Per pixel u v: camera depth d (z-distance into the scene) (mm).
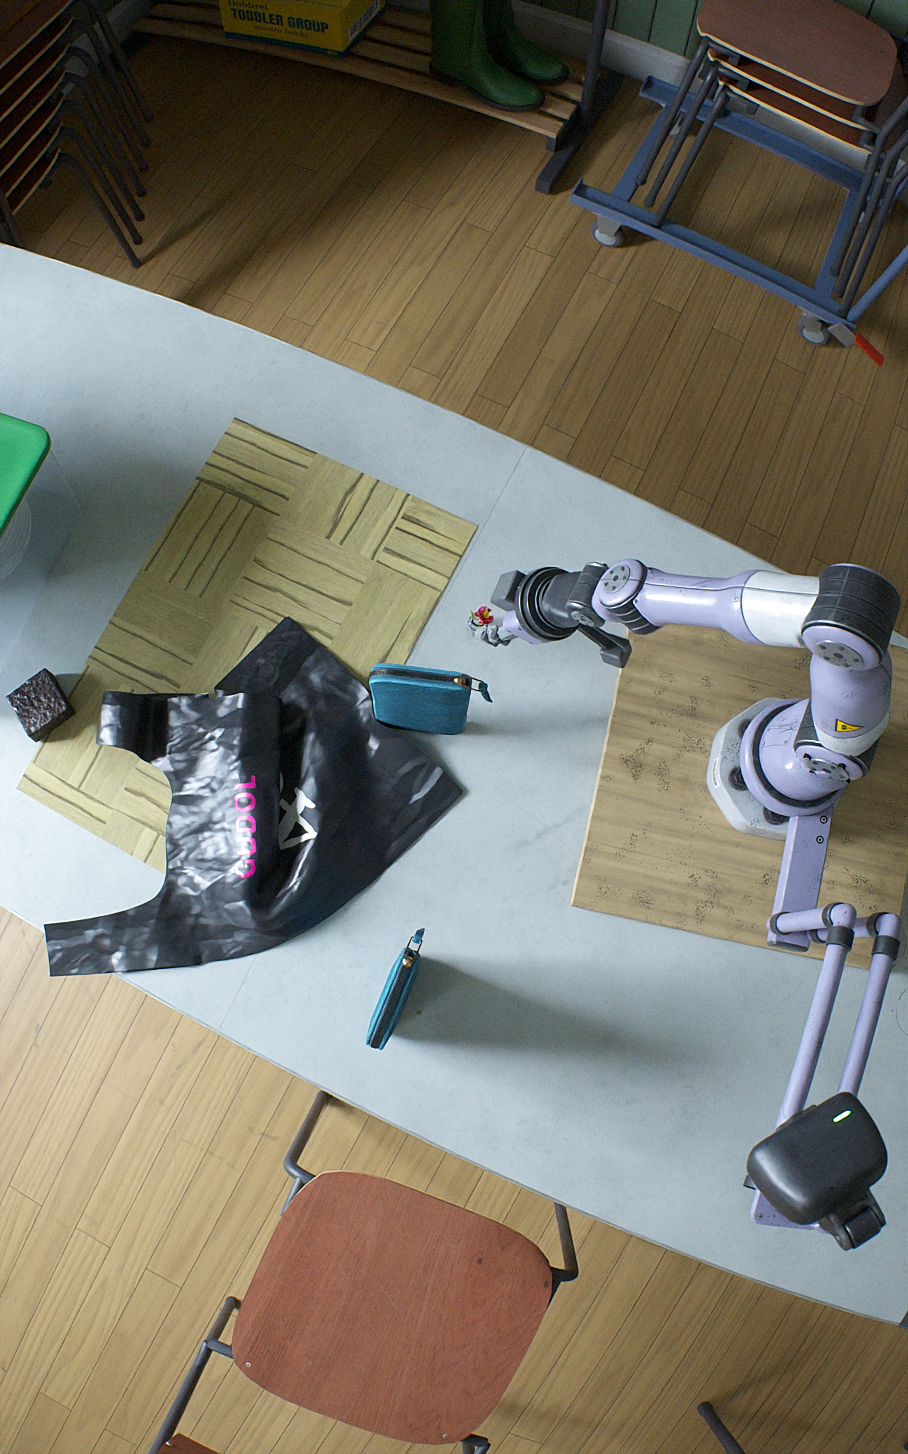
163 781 1129
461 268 2112
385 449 1212
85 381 1237
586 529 1190
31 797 1125
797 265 2125
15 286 1274
